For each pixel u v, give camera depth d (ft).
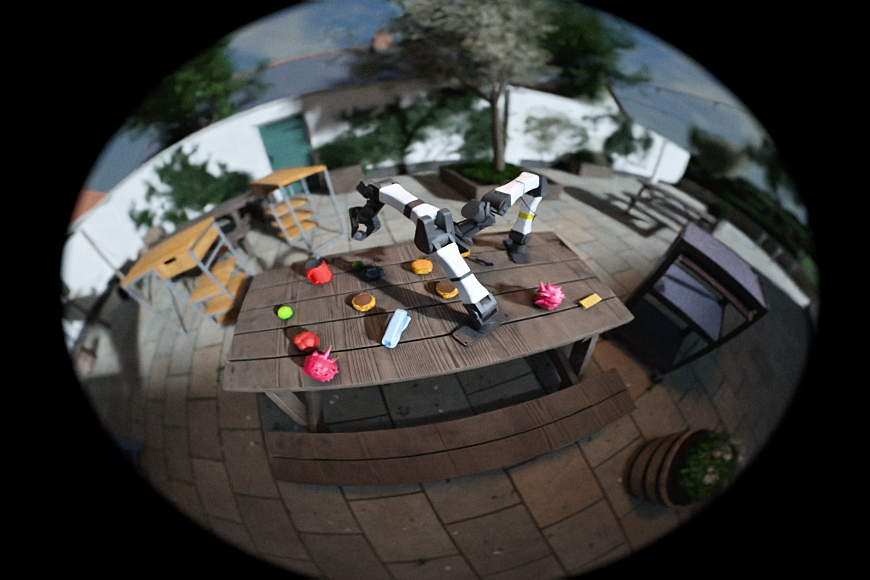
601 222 9.087
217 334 4.904
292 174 5.601
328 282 3.040
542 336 2.373
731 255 2.104
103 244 5.069
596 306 2.640
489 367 4.496
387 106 9.078
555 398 2.639
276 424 3.330
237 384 1.858
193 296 4.036
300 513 1.833
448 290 2.760
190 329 4.936
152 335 4.508
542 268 3.171
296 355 2.241
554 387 4.055
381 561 1.136
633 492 1.702
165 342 4.405
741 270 1.793
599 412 2.378
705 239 2.392
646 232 8.805
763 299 1.299
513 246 3.310
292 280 3.095
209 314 4.543
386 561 1.148
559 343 2.298
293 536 1.274
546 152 14.569
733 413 2.181
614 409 2.364
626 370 4.101
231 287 5.215
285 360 2.159
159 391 3.065
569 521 1.700
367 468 1.978
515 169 11.056
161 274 2.929
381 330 2.479
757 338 3.604
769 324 3.824
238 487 1.897
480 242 3.628
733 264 1.899
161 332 4.687
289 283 3.050
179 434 2.359
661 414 3.075
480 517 2.095
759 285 1.521
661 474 1.404
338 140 9.510
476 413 3.785
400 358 2.235
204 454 2.240
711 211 9.476
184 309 5.564
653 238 8.412
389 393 4.107
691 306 2.791
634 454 2.510
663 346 3.790
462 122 11.131
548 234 3.840
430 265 3.078
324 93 7.229
